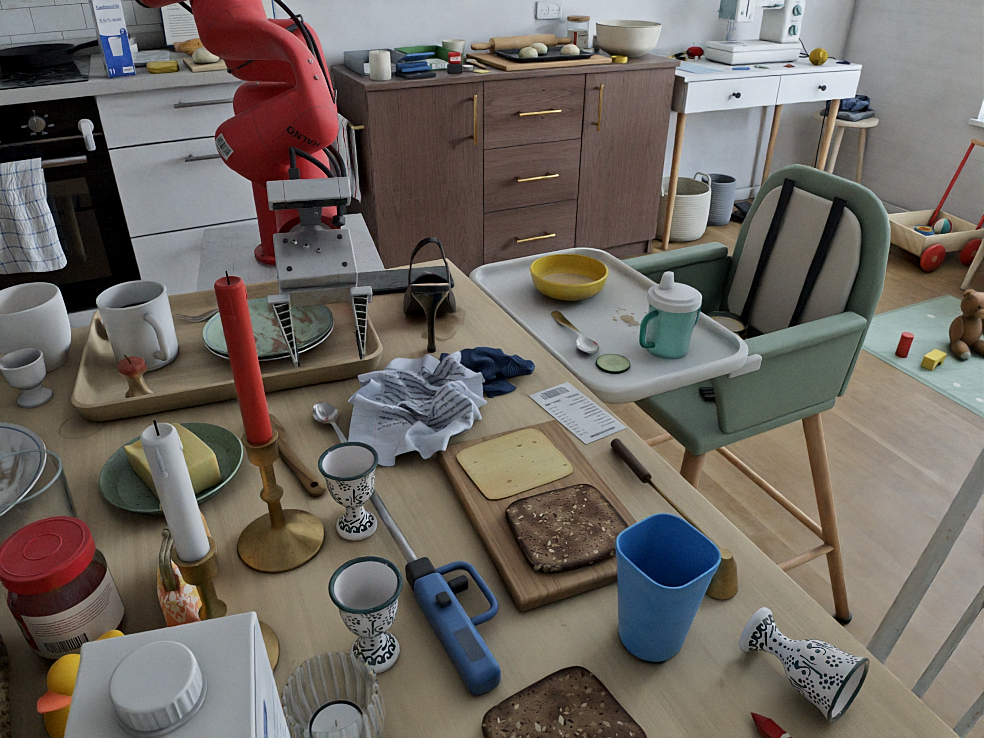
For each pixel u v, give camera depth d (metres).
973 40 3.000
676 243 3.227
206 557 0.471
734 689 0.520
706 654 0.547
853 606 1.492
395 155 2.402
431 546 0.644
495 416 0.816
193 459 0.683
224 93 1.943
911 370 2.293
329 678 0.529
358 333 0.795
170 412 0.820
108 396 0.838
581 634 0.563
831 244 1.168
